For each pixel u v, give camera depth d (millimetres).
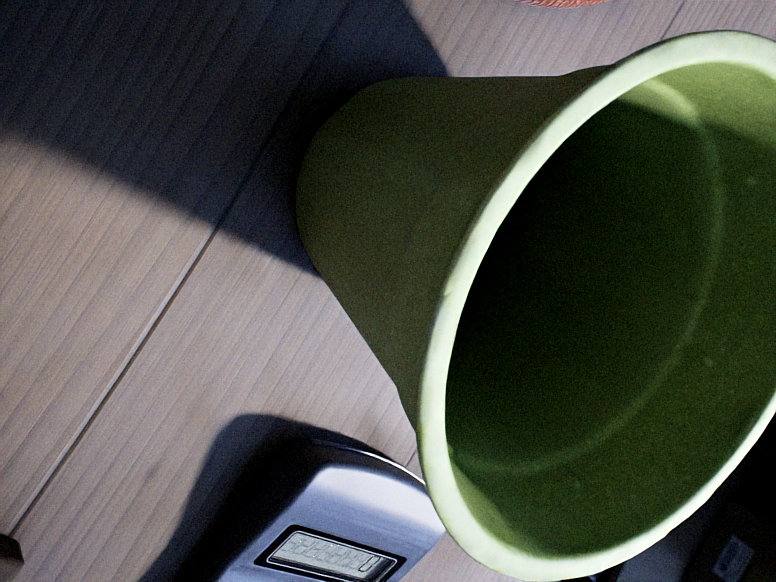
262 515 235
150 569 234
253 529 234
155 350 211
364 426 263
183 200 201
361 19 212
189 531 237
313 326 237
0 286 185
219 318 218
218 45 193
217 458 234
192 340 216
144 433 217
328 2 205
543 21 249
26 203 182
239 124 202
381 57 219
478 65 240
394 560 270
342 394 252
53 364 198
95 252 194
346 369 250
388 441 272
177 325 212
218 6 191
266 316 226
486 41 238
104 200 191
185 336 214
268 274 222
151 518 228
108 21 179
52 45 175
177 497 231
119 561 227
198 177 201
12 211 181
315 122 214
